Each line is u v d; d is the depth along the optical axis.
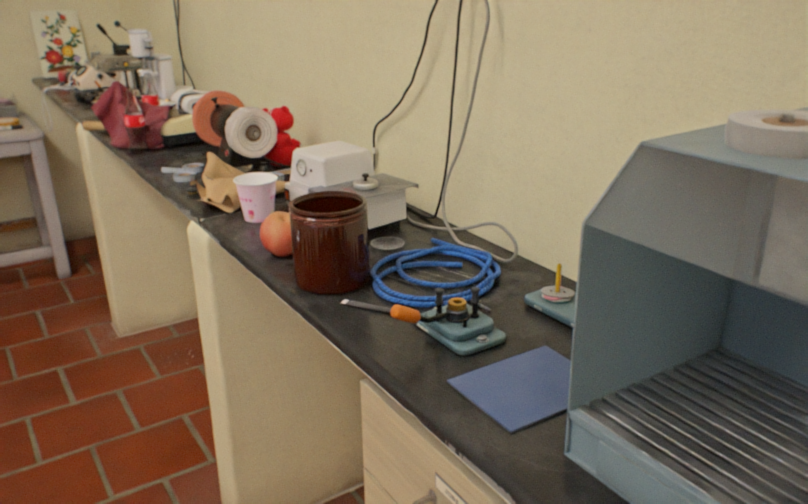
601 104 1.103
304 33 1.902
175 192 1.731
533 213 1.285
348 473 1.928
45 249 3.196
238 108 1.832
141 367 2.550
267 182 1.492
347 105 1.787
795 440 0.732
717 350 0.901
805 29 0.834
